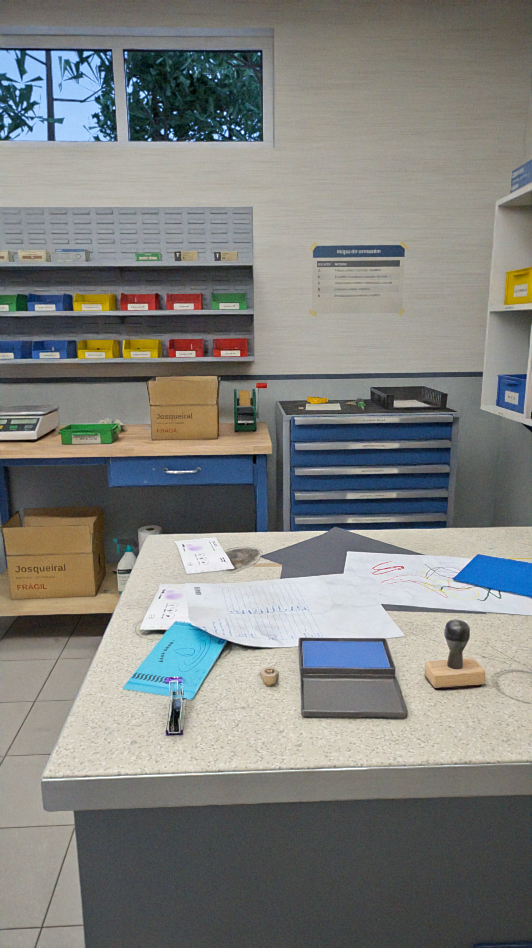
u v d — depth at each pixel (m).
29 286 2.808
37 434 2.524
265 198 2.776
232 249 2.802
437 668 0.703
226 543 1.178
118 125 2.760
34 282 2.805
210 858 0.637
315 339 2.925
